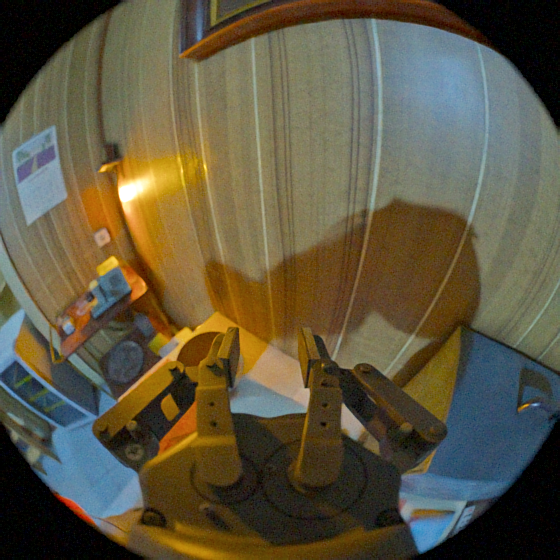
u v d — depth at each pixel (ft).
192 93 0.918
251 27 0.440
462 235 0.595
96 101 1.650
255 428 0.193
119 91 1.299
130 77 1.071
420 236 0.725
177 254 2.307
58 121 1.205
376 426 0.226
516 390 0.343
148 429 0.176
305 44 0.476
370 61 0.418
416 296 0.871
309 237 1.087
